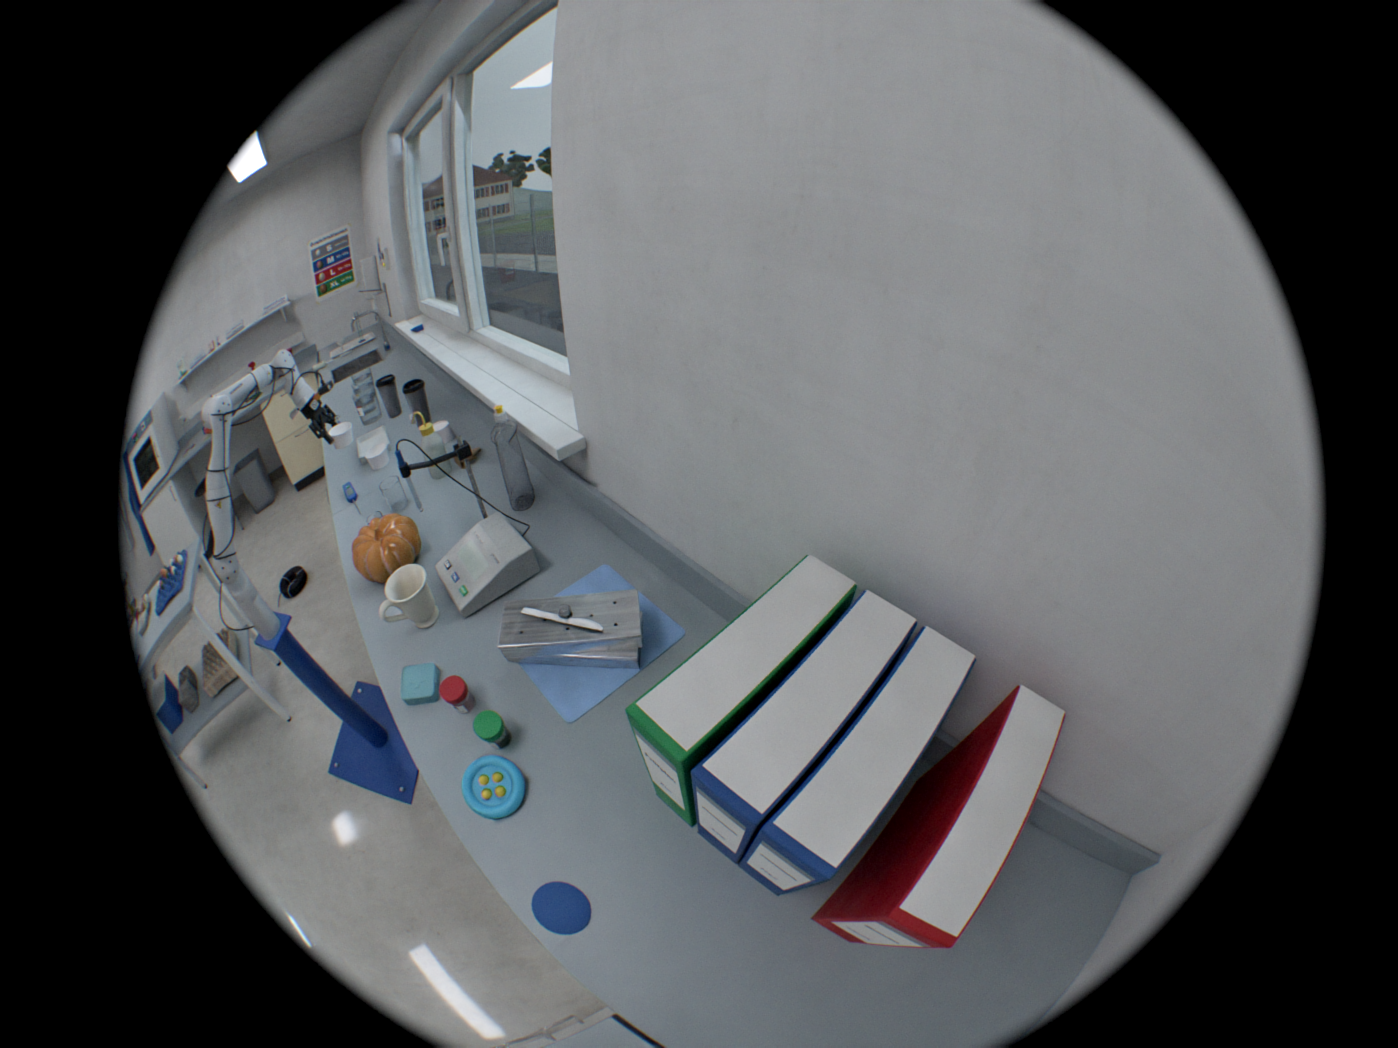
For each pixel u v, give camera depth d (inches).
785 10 9.50
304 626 66.23
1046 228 9.67
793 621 18.71
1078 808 17.45
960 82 8.23
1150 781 12.93
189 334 50.71
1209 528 9.00
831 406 19.60
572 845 20.54
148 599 22.28
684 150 17.17
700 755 15.23
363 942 23.59
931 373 15.52
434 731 24.84
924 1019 10.40
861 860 19.80
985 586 17.87
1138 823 13.70
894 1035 9.85
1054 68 5.28
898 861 13.62
